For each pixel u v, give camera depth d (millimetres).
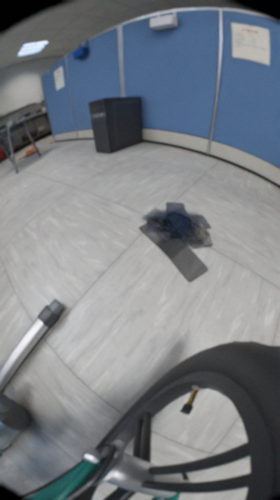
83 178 670
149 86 620
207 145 803
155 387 187
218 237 430
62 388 209
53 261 387
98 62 497
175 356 260
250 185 651
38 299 322
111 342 276
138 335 286
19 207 576
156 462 115
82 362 248
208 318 301
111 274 365
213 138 740
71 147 1165
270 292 325
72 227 462
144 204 518
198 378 125
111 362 253
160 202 524
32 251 410
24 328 275
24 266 378
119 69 542
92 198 553
